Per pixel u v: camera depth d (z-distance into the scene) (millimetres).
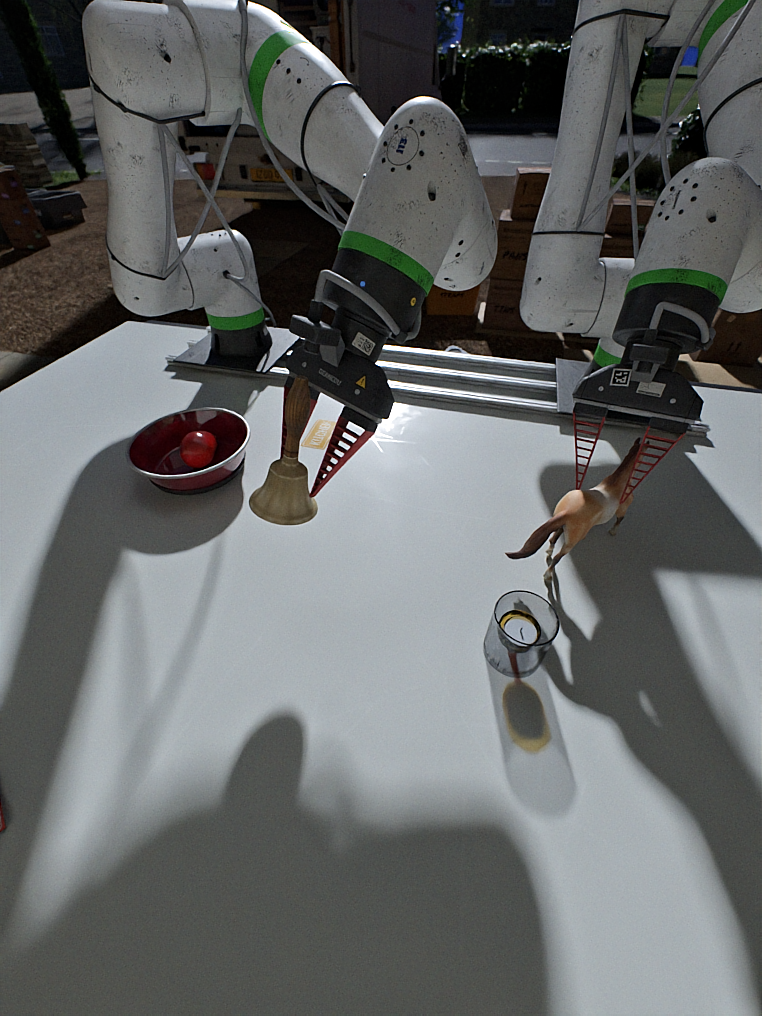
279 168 591
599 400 552
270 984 336
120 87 526
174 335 1231
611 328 799
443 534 674
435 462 804
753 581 606
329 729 469
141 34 504
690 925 358
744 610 573
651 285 495
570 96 674
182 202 6753
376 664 522
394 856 391
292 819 412
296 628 558
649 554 642
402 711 482
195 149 4913
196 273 898
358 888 376
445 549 652
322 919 362
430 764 444
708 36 601
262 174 4976
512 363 1049
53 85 7608
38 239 4740
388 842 399
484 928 357
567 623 560
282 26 568
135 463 730
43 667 522
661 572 618
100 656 532
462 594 594
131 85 525
